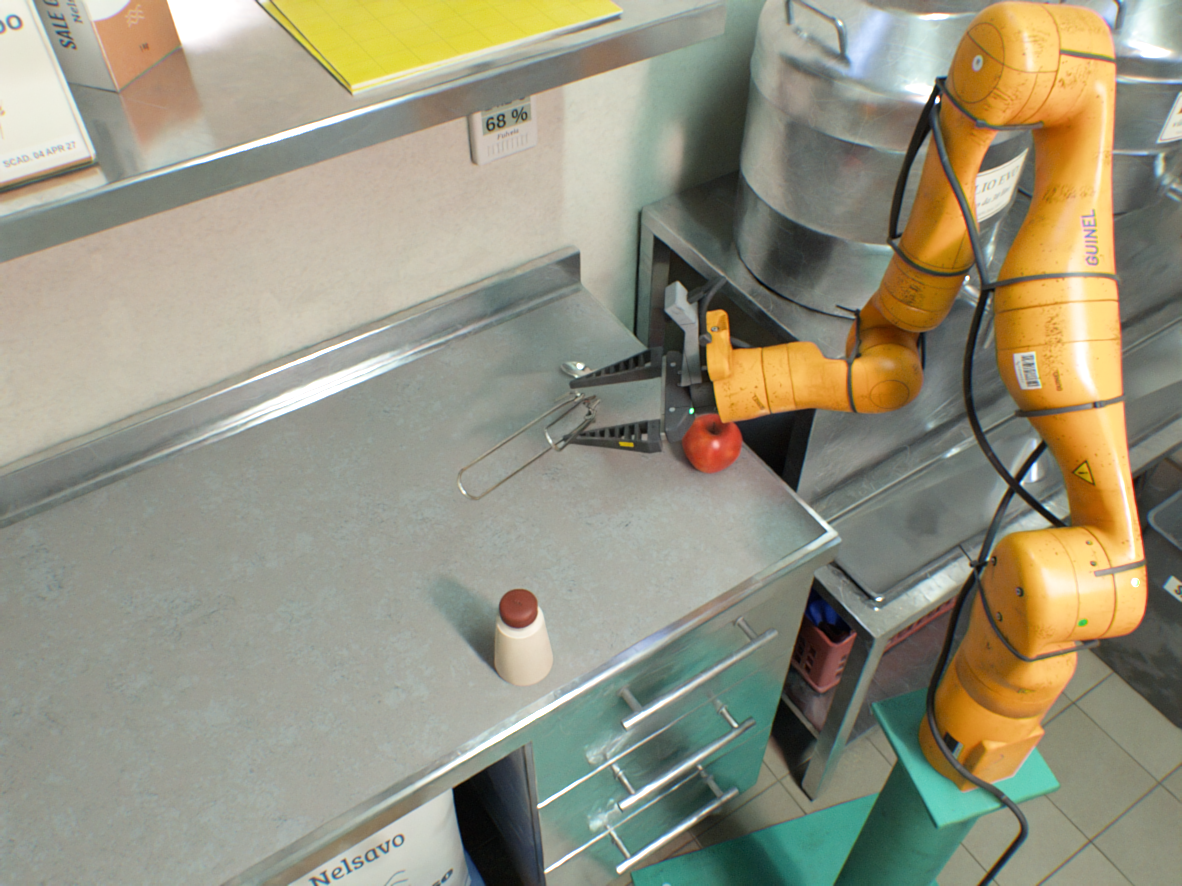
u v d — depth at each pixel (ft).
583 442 3.499
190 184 2.541
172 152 2.529
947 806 3.235
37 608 3.617
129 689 3.401
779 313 4.349
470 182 4.263
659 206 4.886
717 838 5.963
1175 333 6.147
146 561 3.759
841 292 4.220
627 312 5.394
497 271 4.674
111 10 2.632
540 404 4.329
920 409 5.107
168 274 3.748
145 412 4.016
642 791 4.236
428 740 3.283
